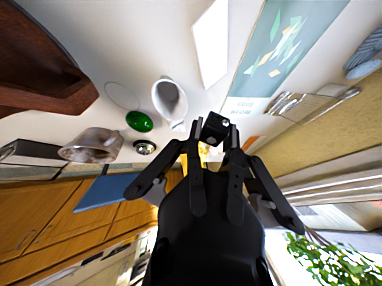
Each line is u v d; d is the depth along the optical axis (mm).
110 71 239
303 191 620
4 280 944
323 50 343
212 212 68
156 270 54
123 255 1445
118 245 1244
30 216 1128
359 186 511
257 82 334
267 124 526
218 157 681
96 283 1328
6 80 141
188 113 341
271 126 550
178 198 67
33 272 971
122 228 1170
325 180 491
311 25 287
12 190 1213
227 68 283
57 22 202
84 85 171
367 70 369
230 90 322
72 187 1302
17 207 1152
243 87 330
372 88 479
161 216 63
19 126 295
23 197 1198
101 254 1075
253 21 248
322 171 523
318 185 505
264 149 723
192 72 265
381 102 463
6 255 997
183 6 209
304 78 388
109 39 214
